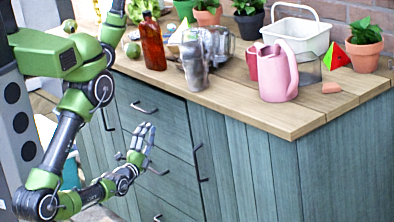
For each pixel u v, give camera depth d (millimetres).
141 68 2501
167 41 2699
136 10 2897
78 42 1973
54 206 1923
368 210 2253
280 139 1982
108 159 3050
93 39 1999
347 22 2372
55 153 1960
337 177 2109
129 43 2574
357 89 2077
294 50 2318
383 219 2319
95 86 2011
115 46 2366
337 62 2241
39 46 1909
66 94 2016
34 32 2035
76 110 1983
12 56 1960
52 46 1893
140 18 2867
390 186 2294
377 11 2246
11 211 2111
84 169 3333
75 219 3356
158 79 2383
